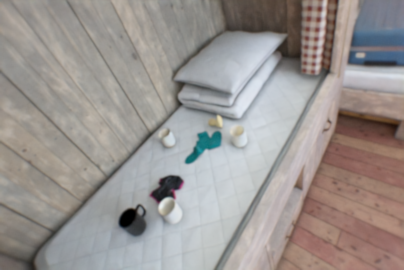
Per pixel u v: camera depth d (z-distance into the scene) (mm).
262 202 807
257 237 799
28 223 1029
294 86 1338
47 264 987
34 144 966
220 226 868
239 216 870
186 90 1451
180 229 908
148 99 1393
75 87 1039
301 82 1344
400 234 1252
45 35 899
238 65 1199
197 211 941
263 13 1548
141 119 1400
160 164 1219
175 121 1469
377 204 1398
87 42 1030
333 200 1500
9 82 849
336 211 1445
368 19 1527
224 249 800
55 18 911
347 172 1609
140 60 1276
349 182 1553
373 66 1537
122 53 1179
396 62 1428
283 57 1620
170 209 967
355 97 1626
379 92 1515
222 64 1236
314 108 1060
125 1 1119
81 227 1078
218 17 1716
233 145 1150
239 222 853
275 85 1407
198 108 1450
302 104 1207
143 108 1380
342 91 1659
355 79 1569
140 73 1299
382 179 1497
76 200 1186
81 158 1149
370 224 1335
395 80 1418
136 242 926
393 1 1598
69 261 964
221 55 1307
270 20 1551
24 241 1035
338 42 1077
